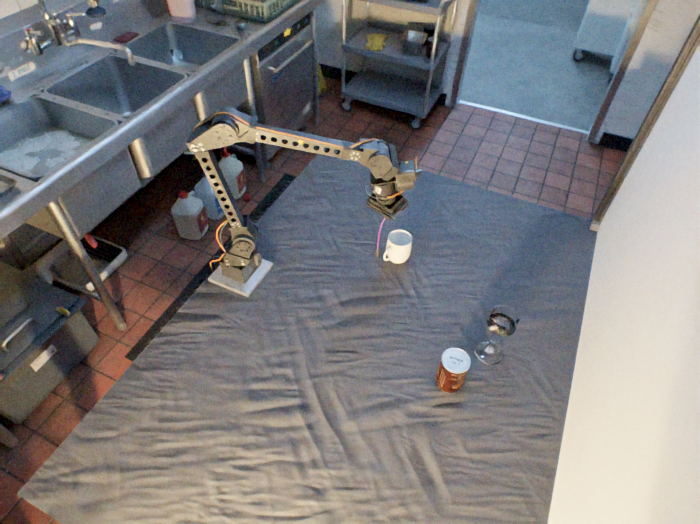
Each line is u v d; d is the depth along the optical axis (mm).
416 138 3432
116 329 2290
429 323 1486
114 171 1926
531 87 3975
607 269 1422
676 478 633
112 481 1154
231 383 1335
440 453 1217
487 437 1248
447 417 1282
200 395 1309
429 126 3542
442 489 1159
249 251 1472
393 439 1239
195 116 2271
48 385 2025
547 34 4703
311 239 1720
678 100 1303
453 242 1726
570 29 4799
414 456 1211
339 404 1300
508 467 1197
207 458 1196
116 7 2338
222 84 2375
